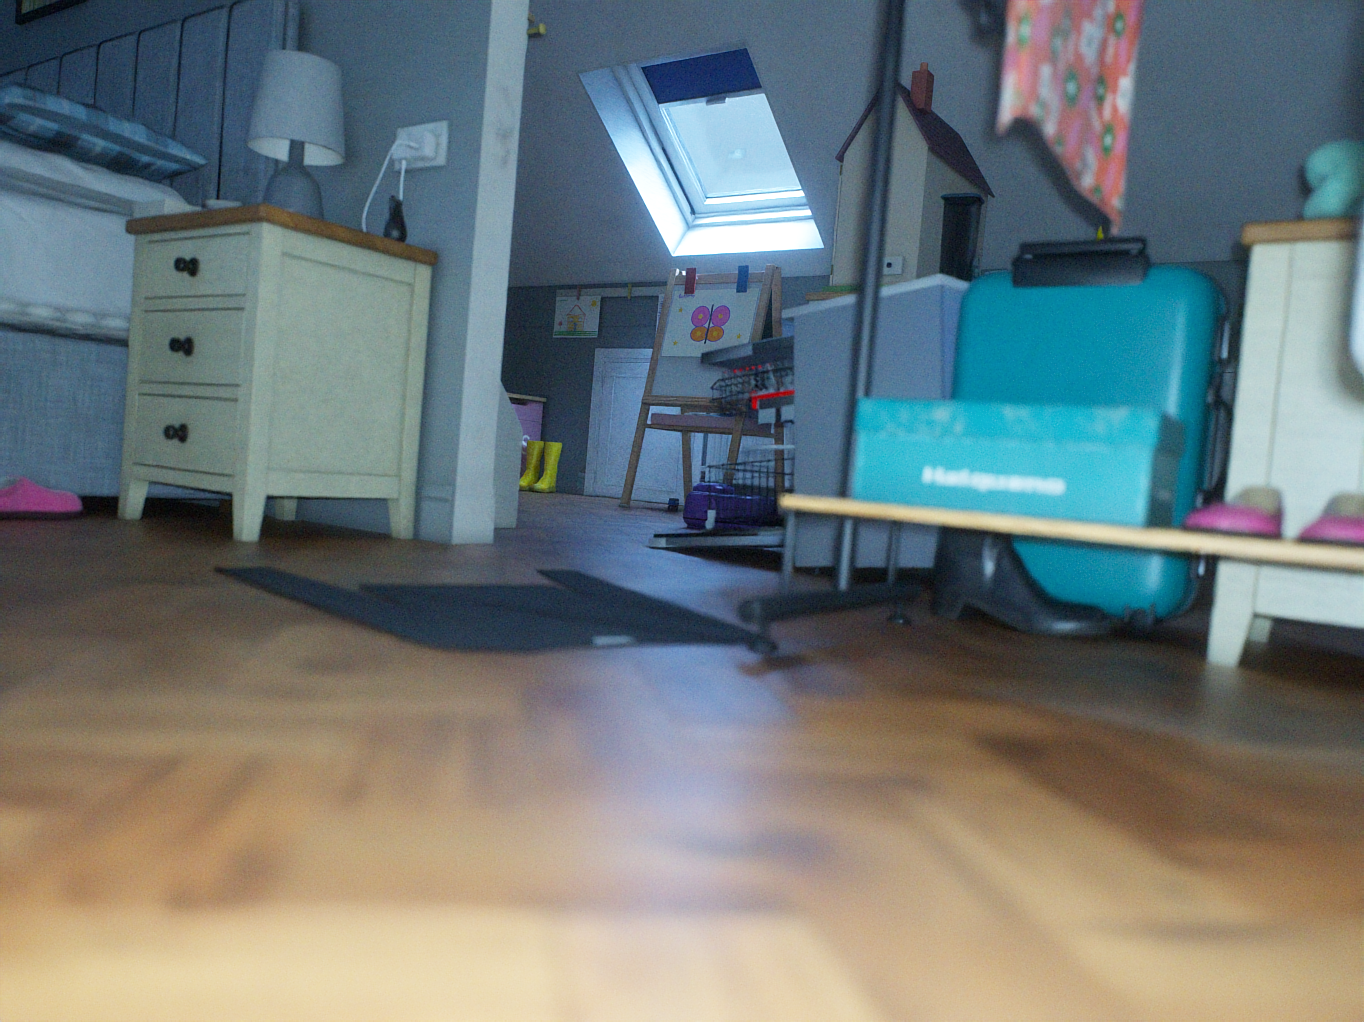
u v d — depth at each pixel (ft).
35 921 1.326
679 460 16.579
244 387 6.033
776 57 12.644
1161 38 10.575
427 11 7.094
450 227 6.944
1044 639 4.708
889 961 1.413
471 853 1.668
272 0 7.686
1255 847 2.025
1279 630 5.884
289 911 1.413
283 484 6.218
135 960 1.251
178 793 1.827
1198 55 10.555
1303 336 4.265
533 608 4.223
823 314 6.857
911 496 3.836
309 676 2.792
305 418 6.325
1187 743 2.870
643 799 2.005
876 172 4.228
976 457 3.709
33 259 6.586
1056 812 2.143
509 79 6.935
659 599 4.768
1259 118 10.800
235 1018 1.146
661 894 1.571
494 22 6.781
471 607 4.129
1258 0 9.923
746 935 1.456
